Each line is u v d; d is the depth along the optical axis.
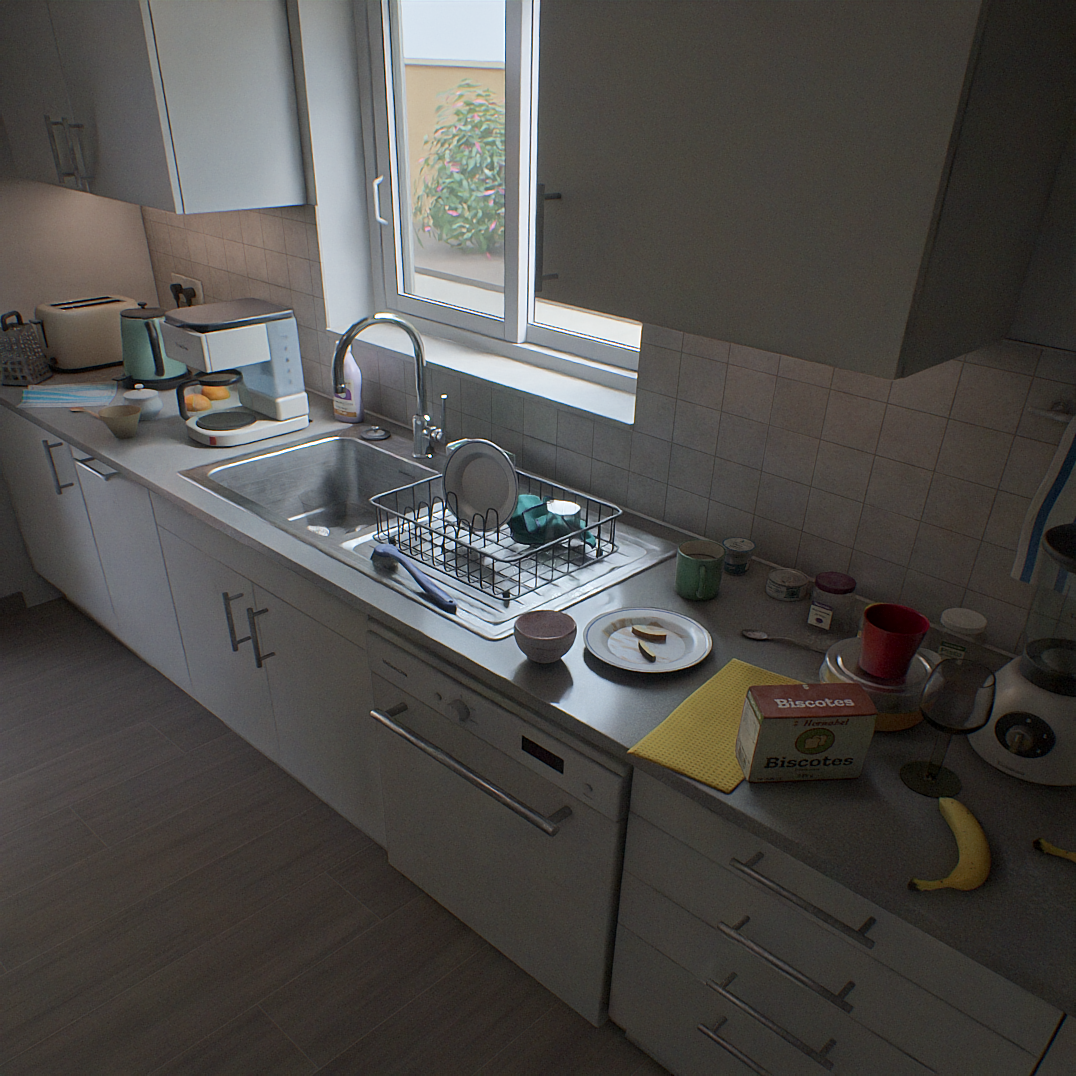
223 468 2.173
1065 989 1.004
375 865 2.228
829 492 1.684
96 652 2.968
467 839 1.815
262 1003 1.898
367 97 2.291
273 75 2.185
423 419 2.201
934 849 1.178
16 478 2.873
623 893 1.553
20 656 2.937
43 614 3.155
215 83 2.103
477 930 1.936
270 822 2.341
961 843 1.158
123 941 2.019
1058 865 1.161
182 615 2.392
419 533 1.914
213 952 2.001
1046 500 1.382
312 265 2.447
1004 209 1.200
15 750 2.549
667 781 1.303
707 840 1.359
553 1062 1.806
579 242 1.421
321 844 2.282
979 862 1.125
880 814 1.230
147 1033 1.833
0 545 3.043
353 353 2.476
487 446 1.821
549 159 1.399
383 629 1.727
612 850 1.506
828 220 1.154
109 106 2.173
